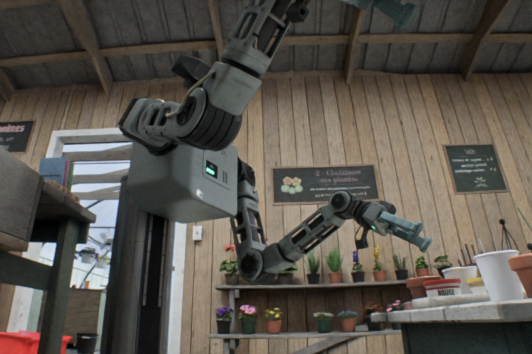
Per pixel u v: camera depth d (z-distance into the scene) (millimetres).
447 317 512
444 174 2957
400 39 3233
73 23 2932
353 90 3436
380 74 3517
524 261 498
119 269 926
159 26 3279
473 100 3271
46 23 3275
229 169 1052
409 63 3467
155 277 967
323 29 3247
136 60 3564
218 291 2692
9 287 2817
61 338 1144
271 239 2846
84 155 4371
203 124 558
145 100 796
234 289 2432
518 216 2720
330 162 3109
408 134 3166
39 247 3082
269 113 3394
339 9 3091
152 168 920
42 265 1141
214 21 2944
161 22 3251
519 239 2635
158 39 3382
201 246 2867
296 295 2628
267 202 2993
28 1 3046
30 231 976
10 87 3783
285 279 2502
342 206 877
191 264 2806
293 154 3176
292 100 3440
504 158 2967
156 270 978
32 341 2079
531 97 3230
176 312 2635
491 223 2720
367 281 2623
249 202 1126
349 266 2690
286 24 571
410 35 3195
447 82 3392
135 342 847
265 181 3081
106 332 862
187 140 585
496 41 3172
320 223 905
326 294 2610
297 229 946
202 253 2840
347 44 3330
